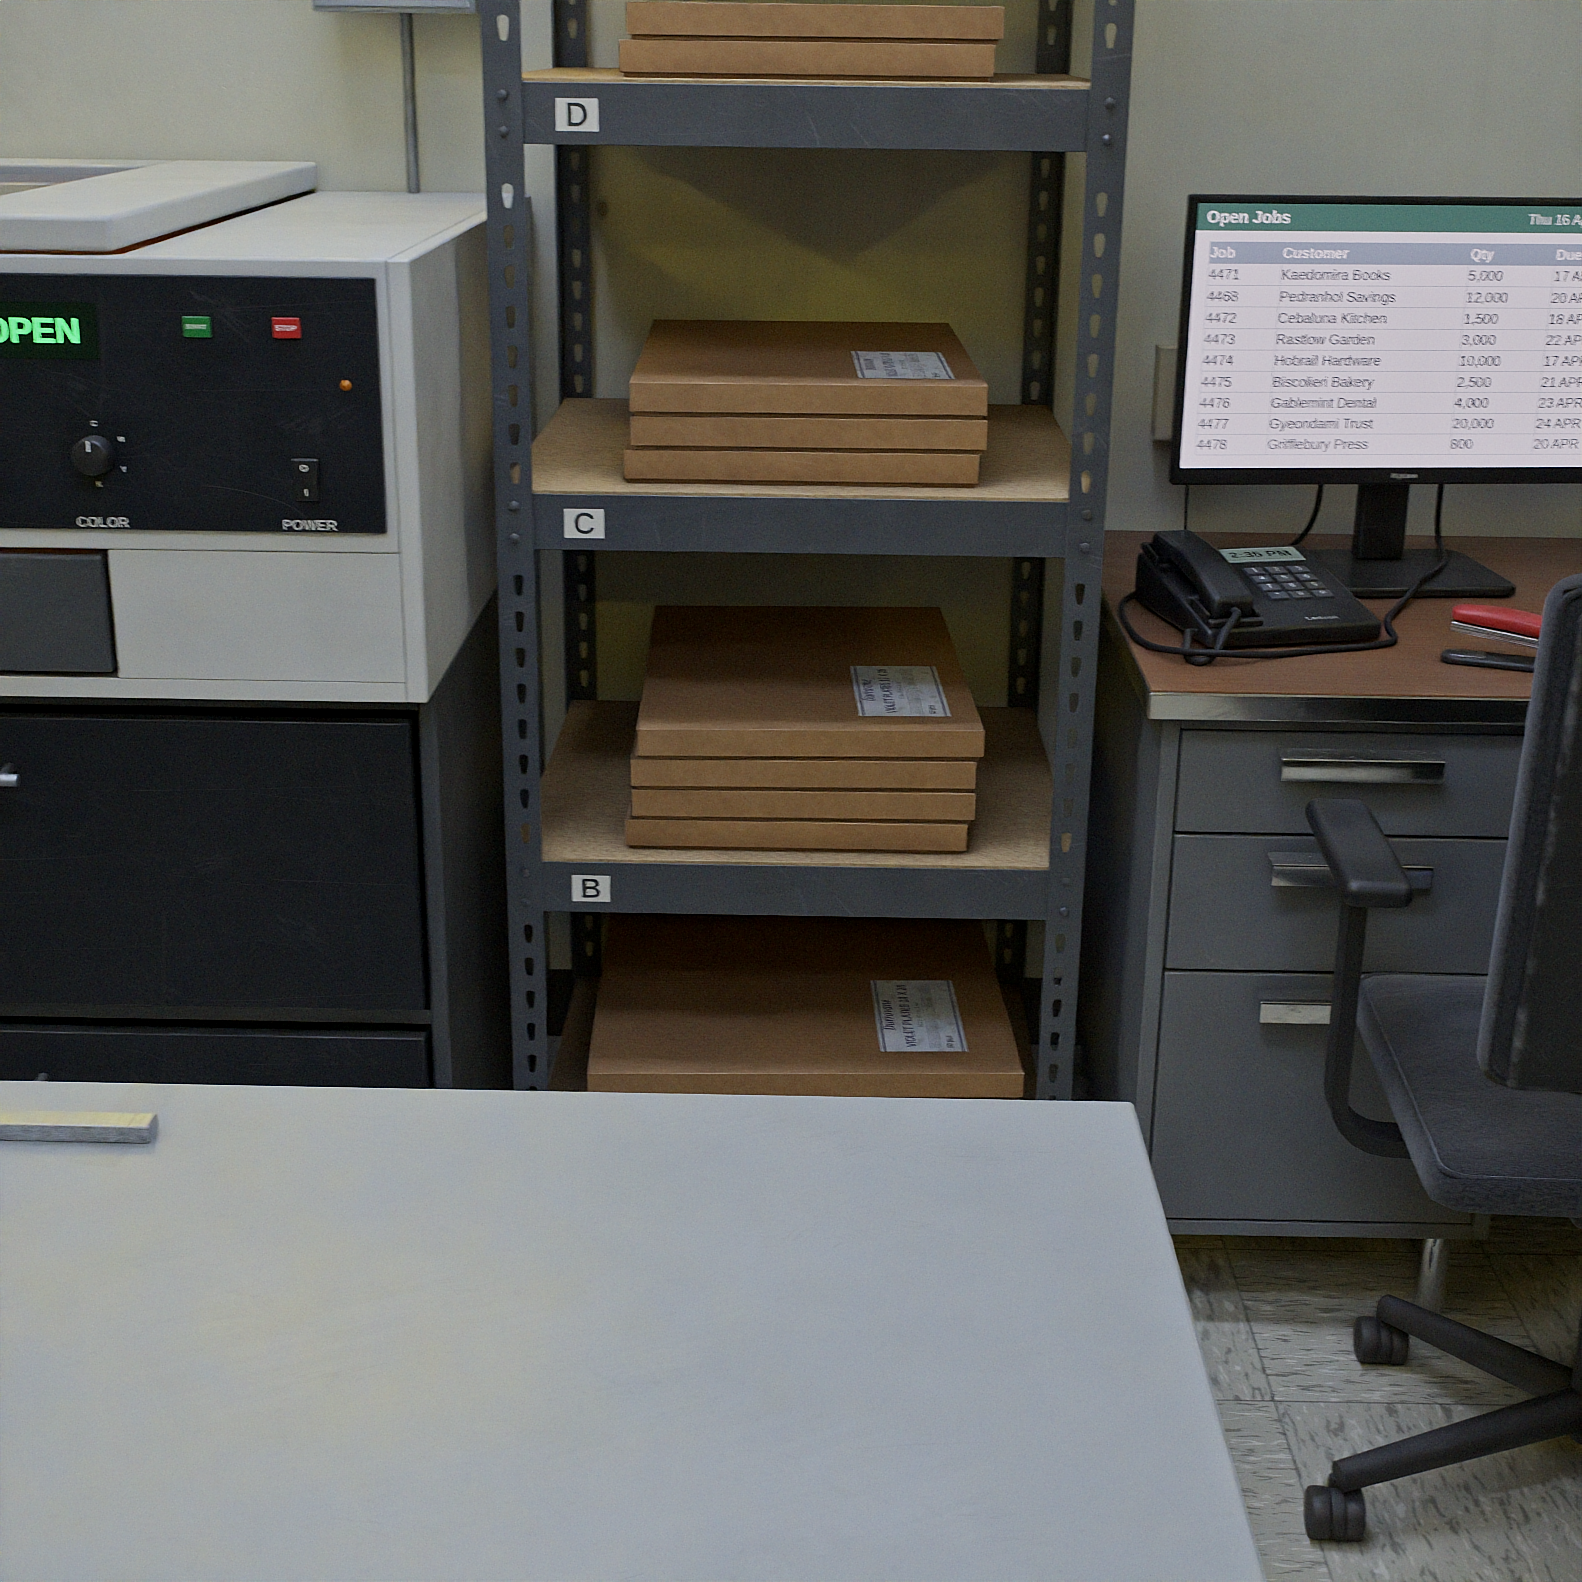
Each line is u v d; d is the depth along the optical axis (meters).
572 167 2.735
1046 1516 0.702
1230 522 2.868
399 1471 0.720
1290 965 2.284
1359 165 2.720
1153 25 2.671
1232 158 2.720
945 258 2.764
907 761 2.372
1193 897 2.261
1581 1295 2.506
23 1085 0.977
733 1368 0.778
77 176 2.626
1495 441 2.557
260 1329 0.797
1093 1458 0.731
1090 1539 0.692
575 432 2.568
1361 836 1.978
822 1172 0.913
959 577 2.897
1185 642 2.278
